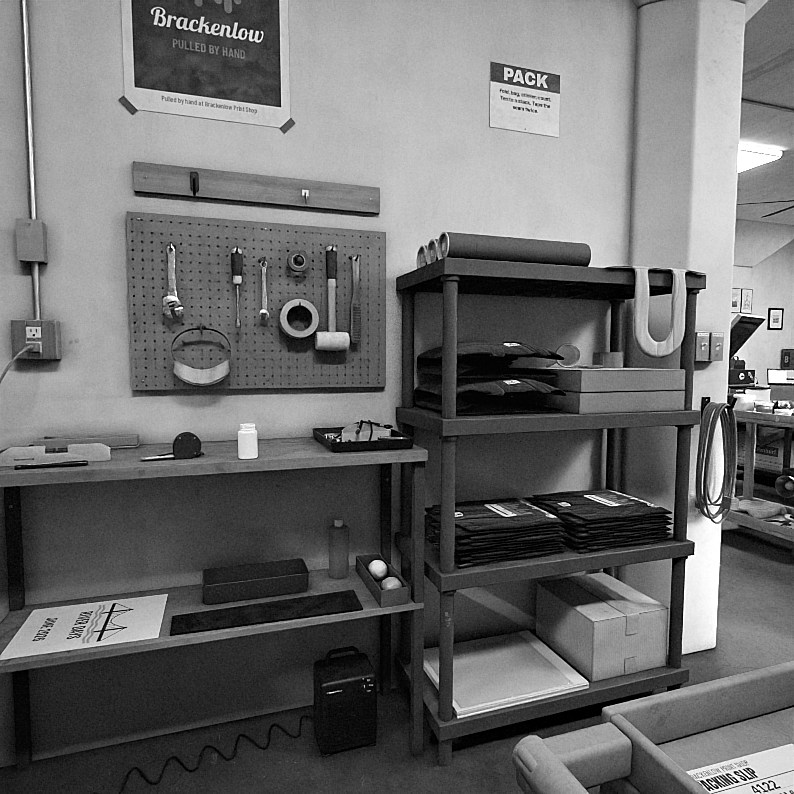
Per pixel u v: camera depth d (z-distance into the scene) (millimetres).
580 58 1980
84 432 1548
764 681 558
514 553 1611
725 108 2006
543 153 1958
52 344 1470
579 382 1615
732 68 2004
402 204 1802
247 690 1747
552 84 1948
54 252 1495
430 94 1808
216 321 1618
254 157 1644
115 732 1629
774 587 2763
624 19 2028
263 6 1622
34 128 1461
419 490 1533
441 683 1541
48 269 1493
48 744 1573
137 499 1605
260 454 1438
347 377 1757
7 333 1473
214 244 1601
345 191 1720
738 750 512
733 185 2043
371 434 1541
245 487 1702
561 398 1697
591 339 2078
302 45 1667
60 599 1557
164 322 1572
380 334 1782
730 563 3082
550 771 426
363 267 1749
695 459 2075
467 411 1624
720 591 2713
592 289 1893
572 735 470
